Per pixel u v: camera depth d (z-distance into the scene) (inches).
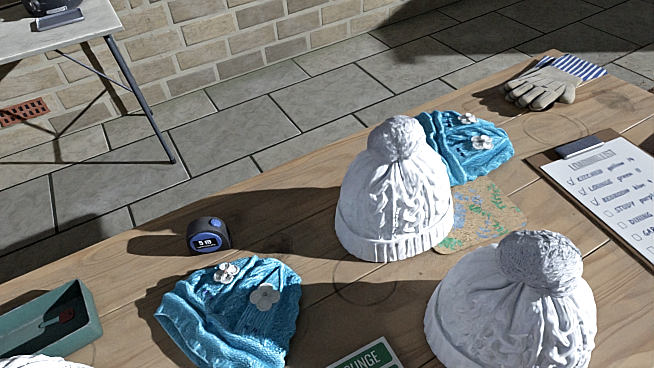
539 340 18.57
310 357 23.84
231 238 30.04
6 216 75.77
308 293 26.73
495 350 19.78
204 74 99.85
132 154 85.75
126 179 80.49
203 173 80.25
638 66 95.23
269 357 22.79
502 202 30.74
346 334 24.64
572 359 19.10
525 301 18.51
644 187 30.64
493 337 19.63
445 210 27.79
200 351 23.64
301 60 108.19
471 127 34.73
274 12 99.36
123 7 82.84
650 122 36.02
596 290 25.48
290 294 25.42
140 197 76.74
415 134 23.83
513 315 19.04
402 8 117.79
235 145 85.48
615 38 104.70
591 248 27.59
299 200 32.50
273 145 84.70
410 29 115.91
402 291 26.36
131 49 88.26
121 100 93.58
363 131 37.95
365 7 111.34
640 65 95.45
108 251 30.29
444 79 97.08
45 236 71.73
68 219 74.15
